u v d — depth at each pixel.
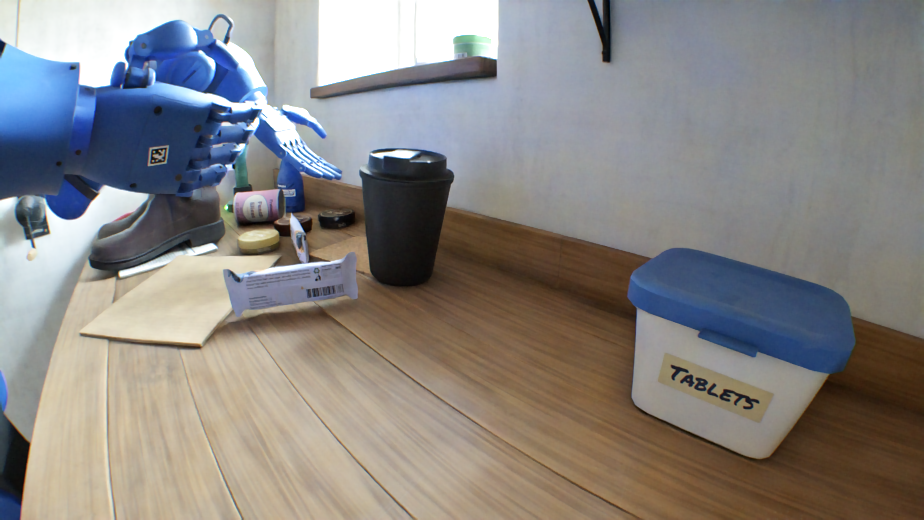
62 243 0.744
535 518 0.198
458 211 0.621
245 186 0.939
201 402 0.271
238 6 0.971
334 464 0.233
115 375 0.277
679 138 0.375
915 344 0.205
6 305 0.608
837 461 0.188
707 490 0.199
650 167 0.407
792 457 0.207
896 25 0.175
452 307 0.464
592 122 0.444
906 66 0.181
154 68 0.393
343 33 0.919
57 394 0.226
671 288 0.240
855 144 0.241
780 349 0.180
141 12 0.752
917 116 0.186
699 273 0.273
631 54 0.386
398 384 0.324
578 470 0.232
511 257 0.560
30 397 0.671
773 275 0.258
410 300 0.479
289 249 0.652
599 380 0.328
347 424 0.272
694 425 0.246
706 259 0.299
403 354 0.368
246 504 0.188
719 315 0.207
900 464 0.158
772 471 0.201
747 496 0.186
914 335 0.216
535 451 0.252
